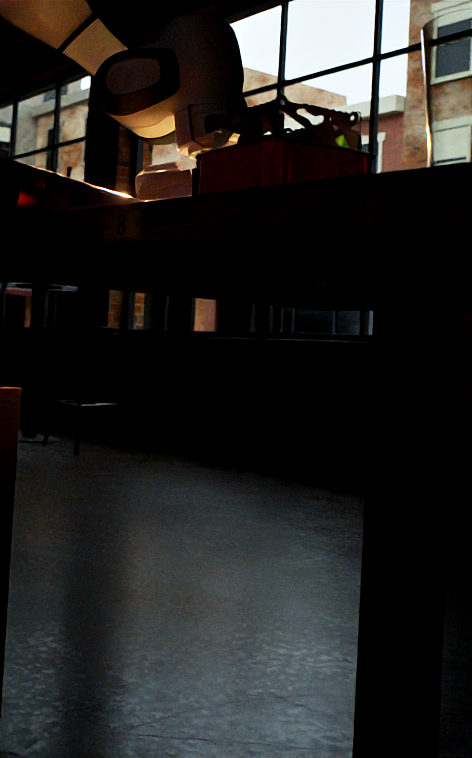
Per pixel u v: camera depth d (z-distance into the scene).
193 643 1.827
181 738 1.379
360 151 0.635
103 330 4.952
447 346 0.854
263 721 1.457
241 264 0.722
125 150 6.388
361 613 0.873
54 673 1.625
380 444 0.862
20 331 7.508
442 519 0.849
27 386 5.470
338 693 1.593
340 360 4.643
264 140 0.611
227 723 1.443
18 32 7.631
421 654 0.836
